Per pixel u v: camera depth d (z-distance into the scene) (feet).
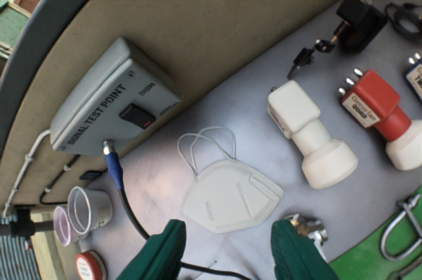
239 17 0.550
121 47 0.395
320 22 0.642
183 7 0.441
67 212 0.989
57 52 0.376
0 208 0.869
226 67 0.788
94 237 1.041
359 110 0.441
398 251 0.256
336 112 0.552
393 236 0.294
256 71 0.772
